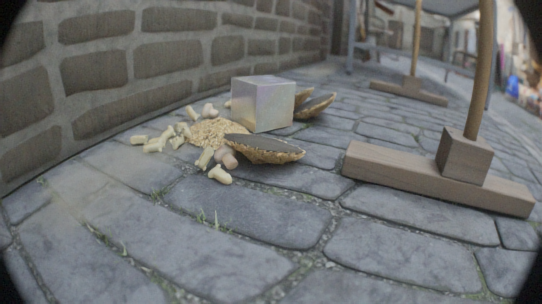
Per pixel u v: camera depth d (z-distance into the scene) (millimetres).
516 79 2523
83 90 417
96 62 426
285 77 1262
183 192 360
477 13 6573
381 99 1004
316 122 665
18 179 295
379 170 389
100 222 277
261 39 1092
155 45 572
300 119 678
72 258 211
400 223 319
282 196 375
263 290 225
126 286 202
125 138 511
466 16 8025
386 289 219
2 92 230
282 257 266
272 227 307
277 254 270
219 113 685
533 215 291
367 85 1283
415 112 883
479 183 319
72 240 235
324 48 2258
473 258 243
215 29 781
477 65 285
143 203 325
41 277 172
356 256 266
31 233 220
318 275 242
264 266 252
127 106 543
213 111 627
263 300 216
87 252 227
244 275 239
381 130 648
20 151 294
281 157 403
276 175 415
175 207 330
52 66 328
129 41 493
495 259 224
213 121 534
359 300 209
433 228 301
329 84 1179
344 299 212
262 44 1112
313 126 639
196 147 496
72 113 404
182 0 601
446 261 243
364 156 398
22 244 199
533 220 279
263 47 1128
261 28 1066
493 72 1126
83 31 367
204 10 697
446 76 2350
